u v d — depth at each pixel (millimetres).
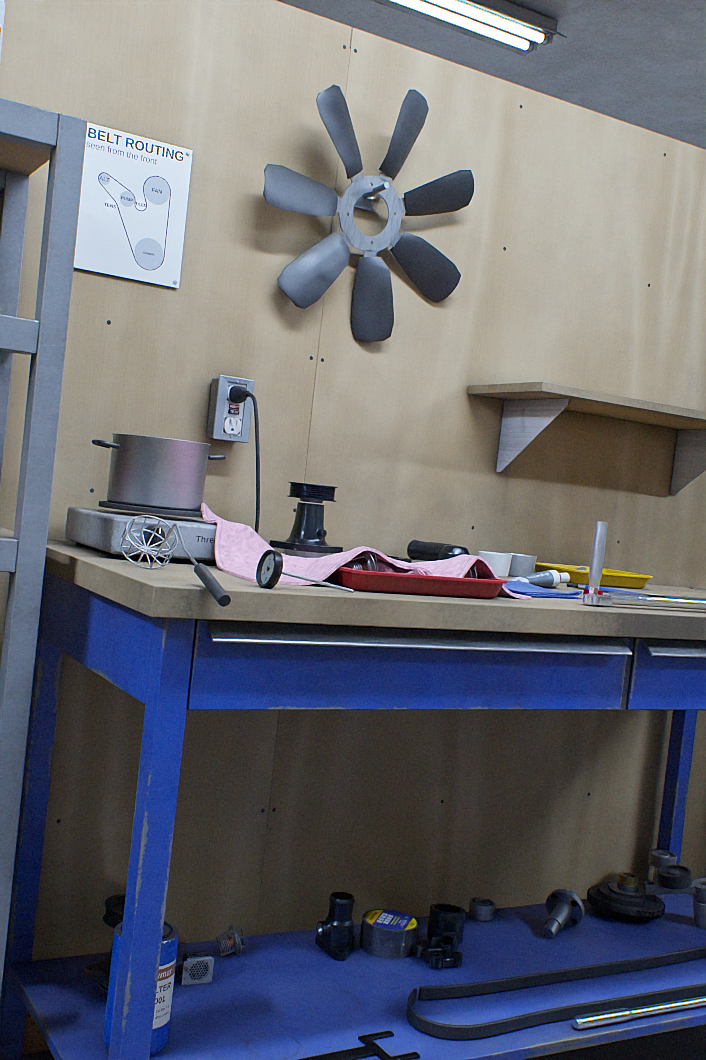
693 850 2763
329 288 2141
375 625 1485
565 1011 1879
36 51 1841
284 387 2112
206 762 2100
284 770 2183
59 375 1552
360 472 2209
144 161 1938
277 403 2108
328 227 2128
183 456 1745
